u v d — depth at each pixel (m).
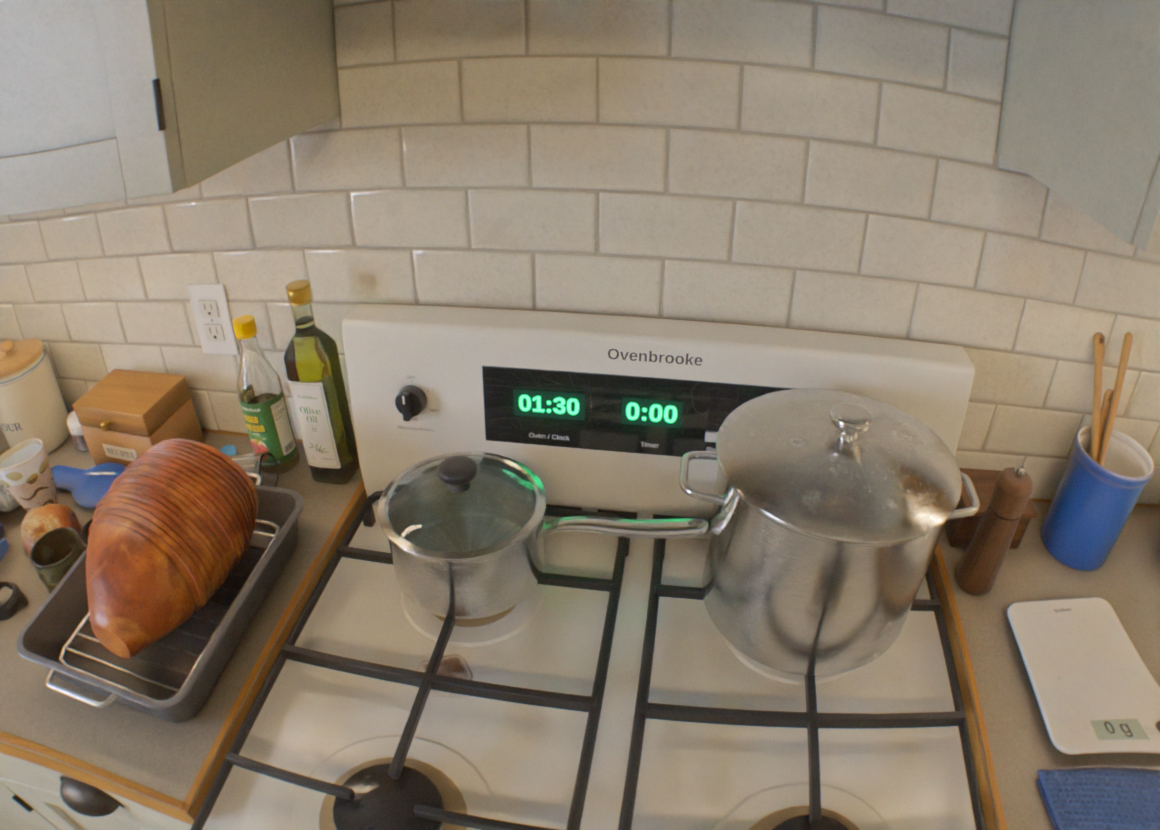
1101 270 0.720
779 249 0.799
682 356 0.806
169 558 0.670
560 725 0.685
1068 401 0.825
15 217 0.929
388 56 0.741
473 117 0.770
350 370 0.882
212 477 0.748
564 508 0.927
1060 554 0.802
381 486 0.960
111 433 0.949
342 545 0.856
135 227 0.910
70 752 0.581
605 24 0.692
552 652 0.766
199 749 0.610
